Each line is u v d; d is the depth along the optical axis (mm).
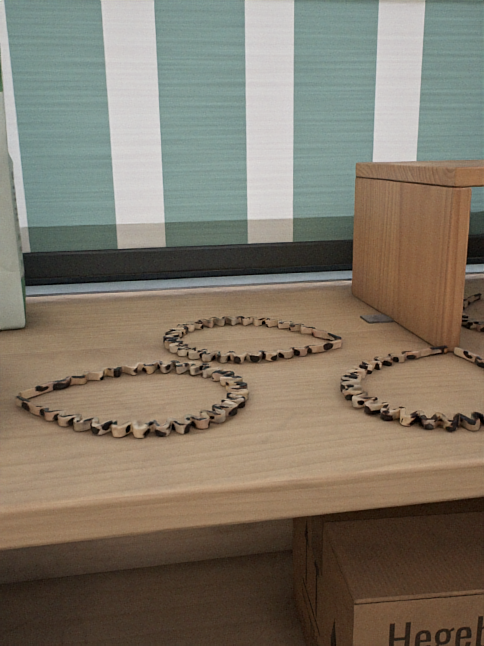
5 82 659
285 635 723
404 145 746
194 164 712
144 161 702
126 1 658
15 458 346
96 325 609
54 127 678
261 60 695
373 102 727
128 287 777
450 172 479
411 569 521
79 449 355
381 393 428
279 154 724
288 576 823
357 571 519
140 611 765
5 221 569
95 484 317
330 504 327
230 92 698
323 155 733
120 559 838
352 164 741
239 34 684
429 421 369
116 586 810
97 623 747
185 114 696
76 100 675
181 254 730
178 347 514
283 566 843
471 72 736
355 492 328
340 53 707
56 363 501
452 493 338
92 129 685
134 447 356
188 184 716
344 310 649
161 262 728
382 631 496
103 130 687
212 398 425
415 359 495
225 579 819
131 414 401
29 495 308
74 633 732
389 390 433
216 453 347
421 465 332
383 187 608
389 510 604
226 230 736
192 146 706
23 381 463
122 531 311
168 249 726
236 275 836
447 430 370
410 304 563
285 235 749
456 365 480
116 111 684
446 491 337
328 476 324
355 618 491
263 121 712
